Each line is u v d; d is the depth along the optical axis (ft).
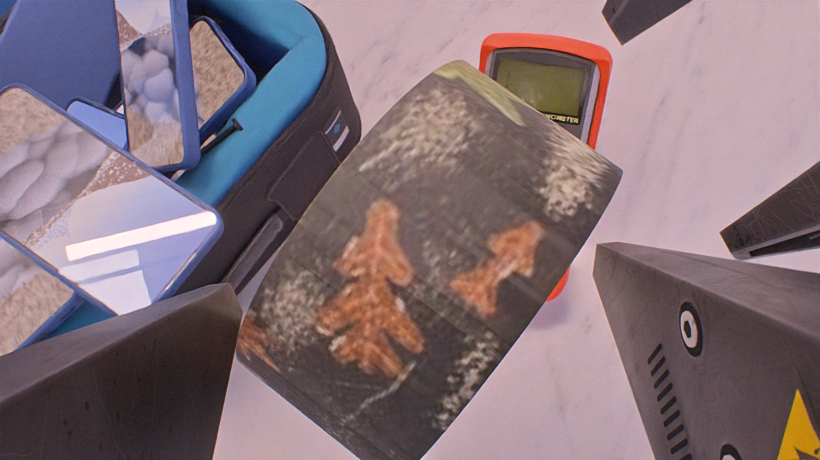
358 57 1.631
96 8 1.431
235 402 1.315
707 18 1.514
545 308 1.293
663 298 0.344
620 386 1.209
